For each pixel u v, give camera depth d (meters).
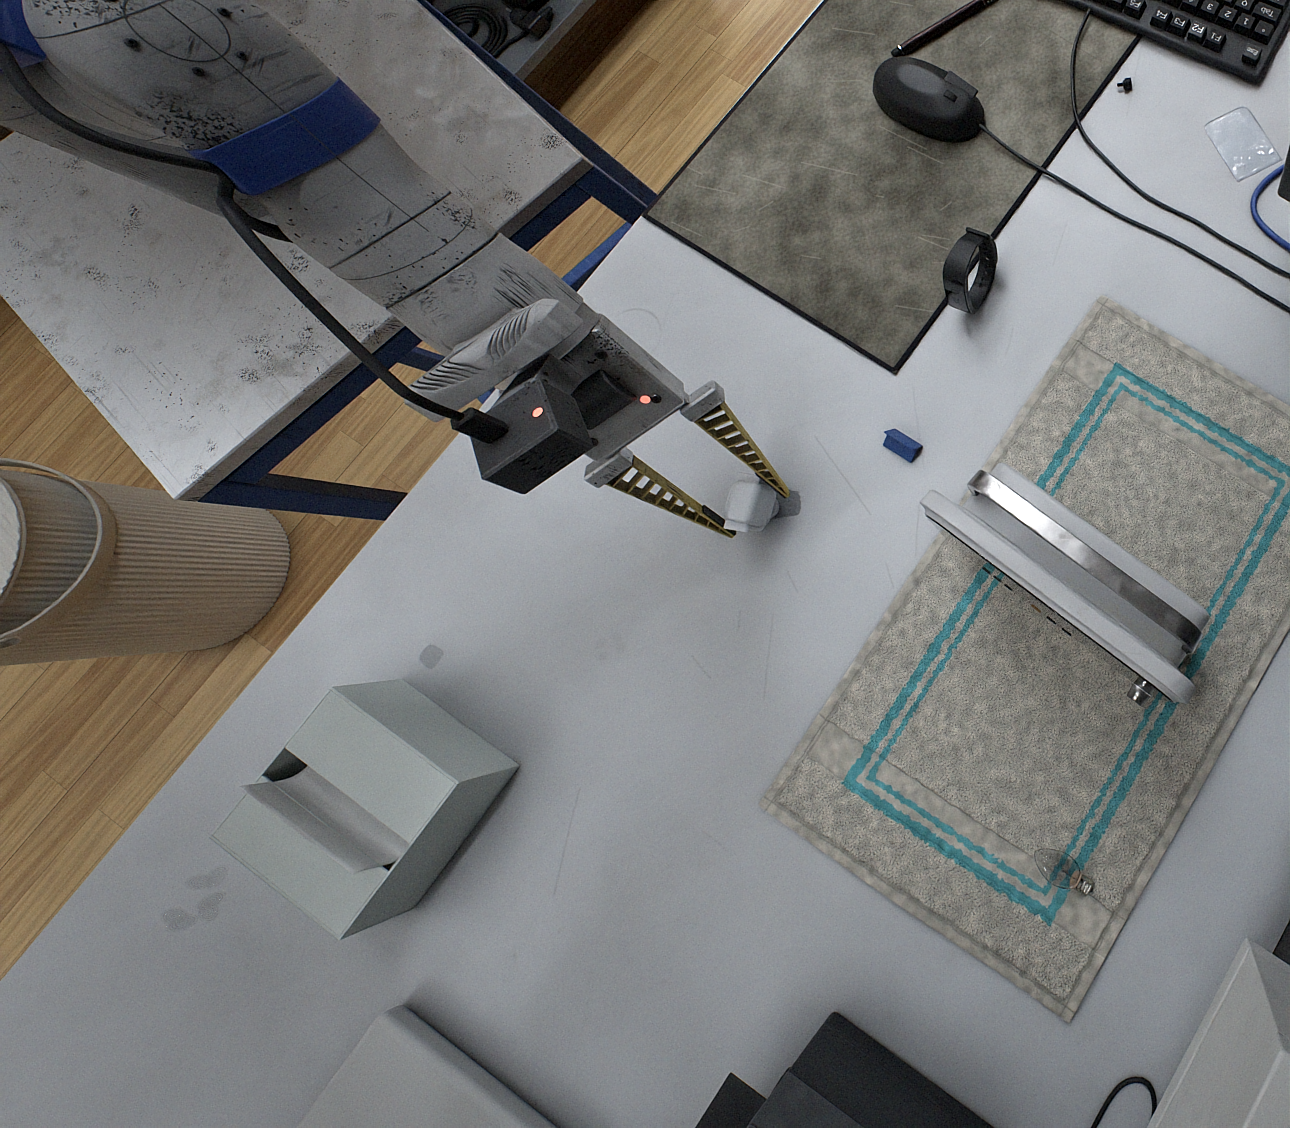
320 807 0.497
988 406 0.602
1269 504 0.581
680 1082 0.499
